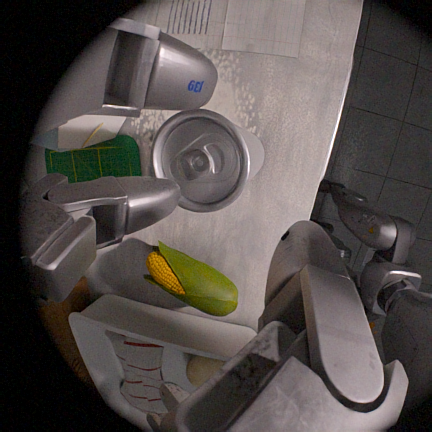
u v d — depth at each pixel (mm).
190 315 350
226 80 243
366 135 1070
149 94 58
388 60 947
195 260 299
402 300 375
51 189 63
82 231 61
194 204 130
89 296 361
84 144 213
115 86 57
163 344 282
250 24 221
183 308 352
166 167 125
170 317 335
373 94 1005
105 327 282
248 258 314
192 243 313
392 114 1027
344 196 783
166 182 100
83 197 67
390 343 367
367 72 975
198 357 353
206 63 68
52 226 54
